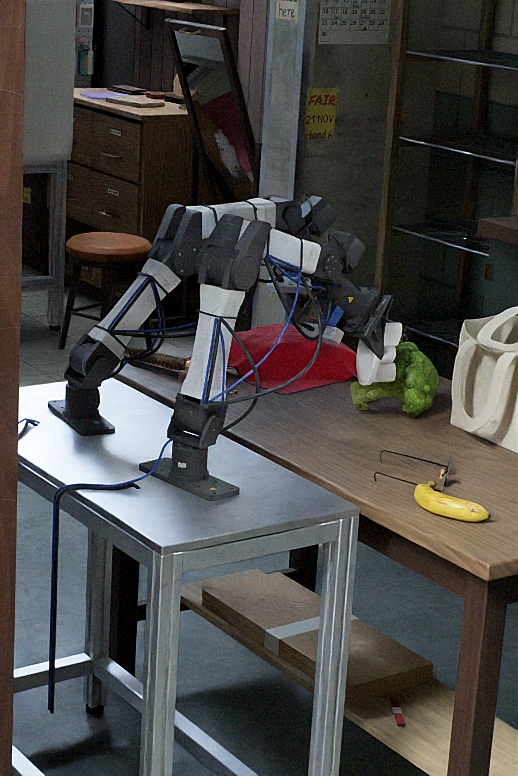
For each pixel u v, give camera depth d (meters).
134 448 3.026
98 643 3.589
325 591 2.844
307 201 3.354
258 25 6.721
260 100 6.769
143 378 3.490
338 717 2.904
